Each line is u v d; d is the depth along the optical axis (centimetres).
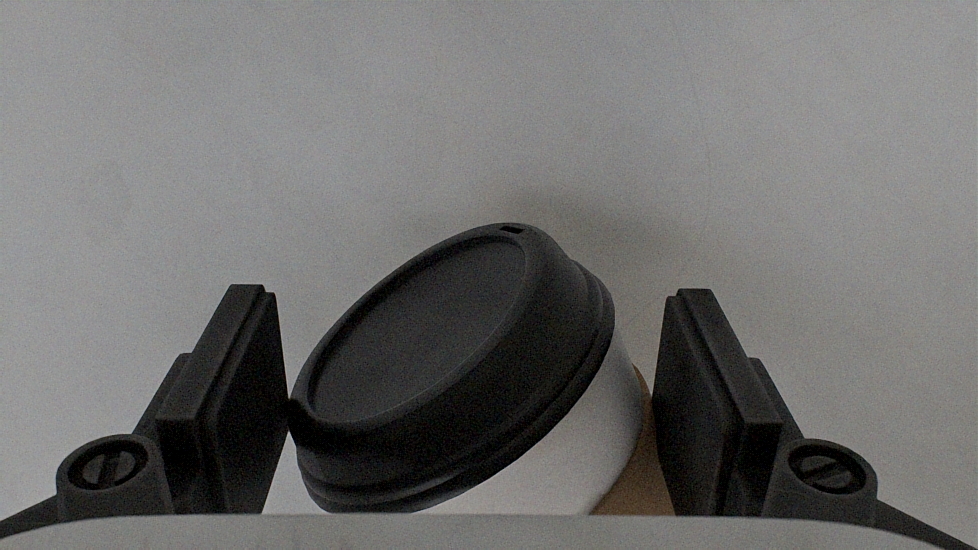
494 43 22.2
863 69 22.1
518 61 22.2
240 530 7.1
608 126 22.4
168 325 23.4
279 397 14.3
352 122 22.5
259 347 12.9
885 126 22.3
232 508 11.5
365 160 22.7
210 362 11.6
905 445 23.5
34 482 24.0
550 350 12.6
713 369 11.8
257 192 22.8
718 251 22.8
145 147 22.7
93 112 22.6
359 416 13.4
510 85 22.3
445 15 22.1
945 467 23.6
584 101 22.4
